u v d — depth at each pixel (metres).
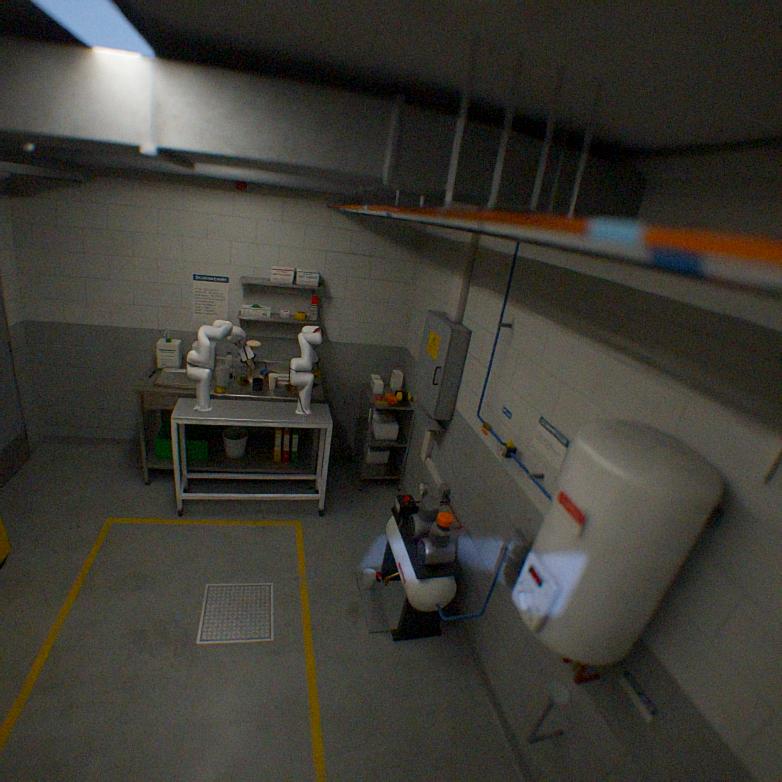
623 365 1.468
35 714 1.667
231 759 1.681
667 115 0.989
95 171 2.883
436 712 2.030
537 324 2.015
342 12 0.778
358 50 0.968
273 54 1.063
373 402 3.513
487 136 1.203
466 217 0.794
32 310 3.131
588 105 1.057
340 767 1.726
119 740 1.655
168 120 1.003
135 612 2.266
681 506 0.910
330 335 3.824
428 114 1.144
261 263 3.447
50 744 1.577
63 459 3.417
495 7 0.671
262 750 1.739
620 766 1.272
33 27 0.981
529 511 1.972
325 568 2.884
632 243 0.402
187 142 1.035
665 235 0.361
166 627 2.223
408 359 3.944
